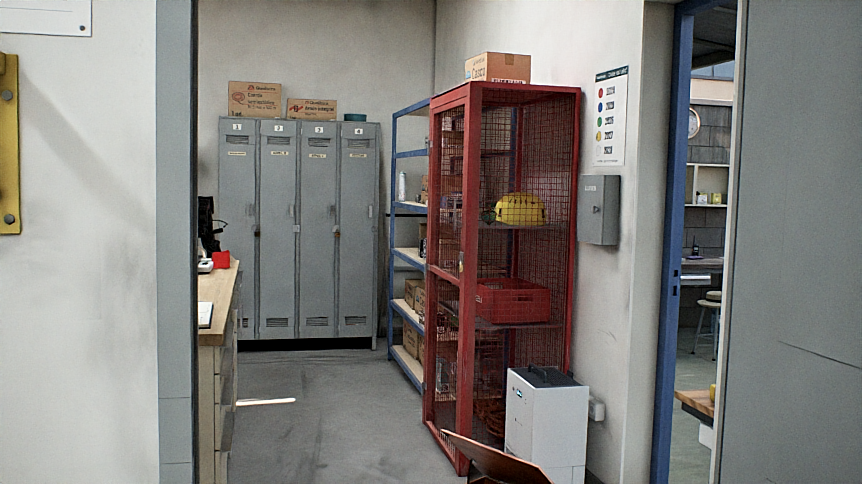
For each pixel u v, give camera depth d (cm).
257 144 547.1
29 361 105.1
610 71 311.3
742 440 126.8
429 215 399.5
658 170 292.7
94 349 107.1
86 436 107.9
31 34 101.4
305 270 562.5
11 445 105.5
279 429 396.2
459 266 331.8
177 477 111.7
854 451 101.2
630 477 302.4
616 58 306.7
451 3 572.2
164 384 110.0
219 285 327.7
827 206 106.9
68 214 104.7
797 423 113.0
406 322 538.4
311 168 556.6
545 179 382.9
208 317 247.3
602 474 317.1
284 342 603.5
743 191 127.4
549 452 301.3
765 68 121.4
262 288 555.9
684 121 288.0
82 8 102.4
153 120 106.3
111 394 108.3
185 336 110.1
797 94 113.4
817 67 109.0
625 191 299.0
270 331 560.2
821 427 107.8
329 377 502.0
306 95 603.2
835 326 105.0
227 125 539.2
